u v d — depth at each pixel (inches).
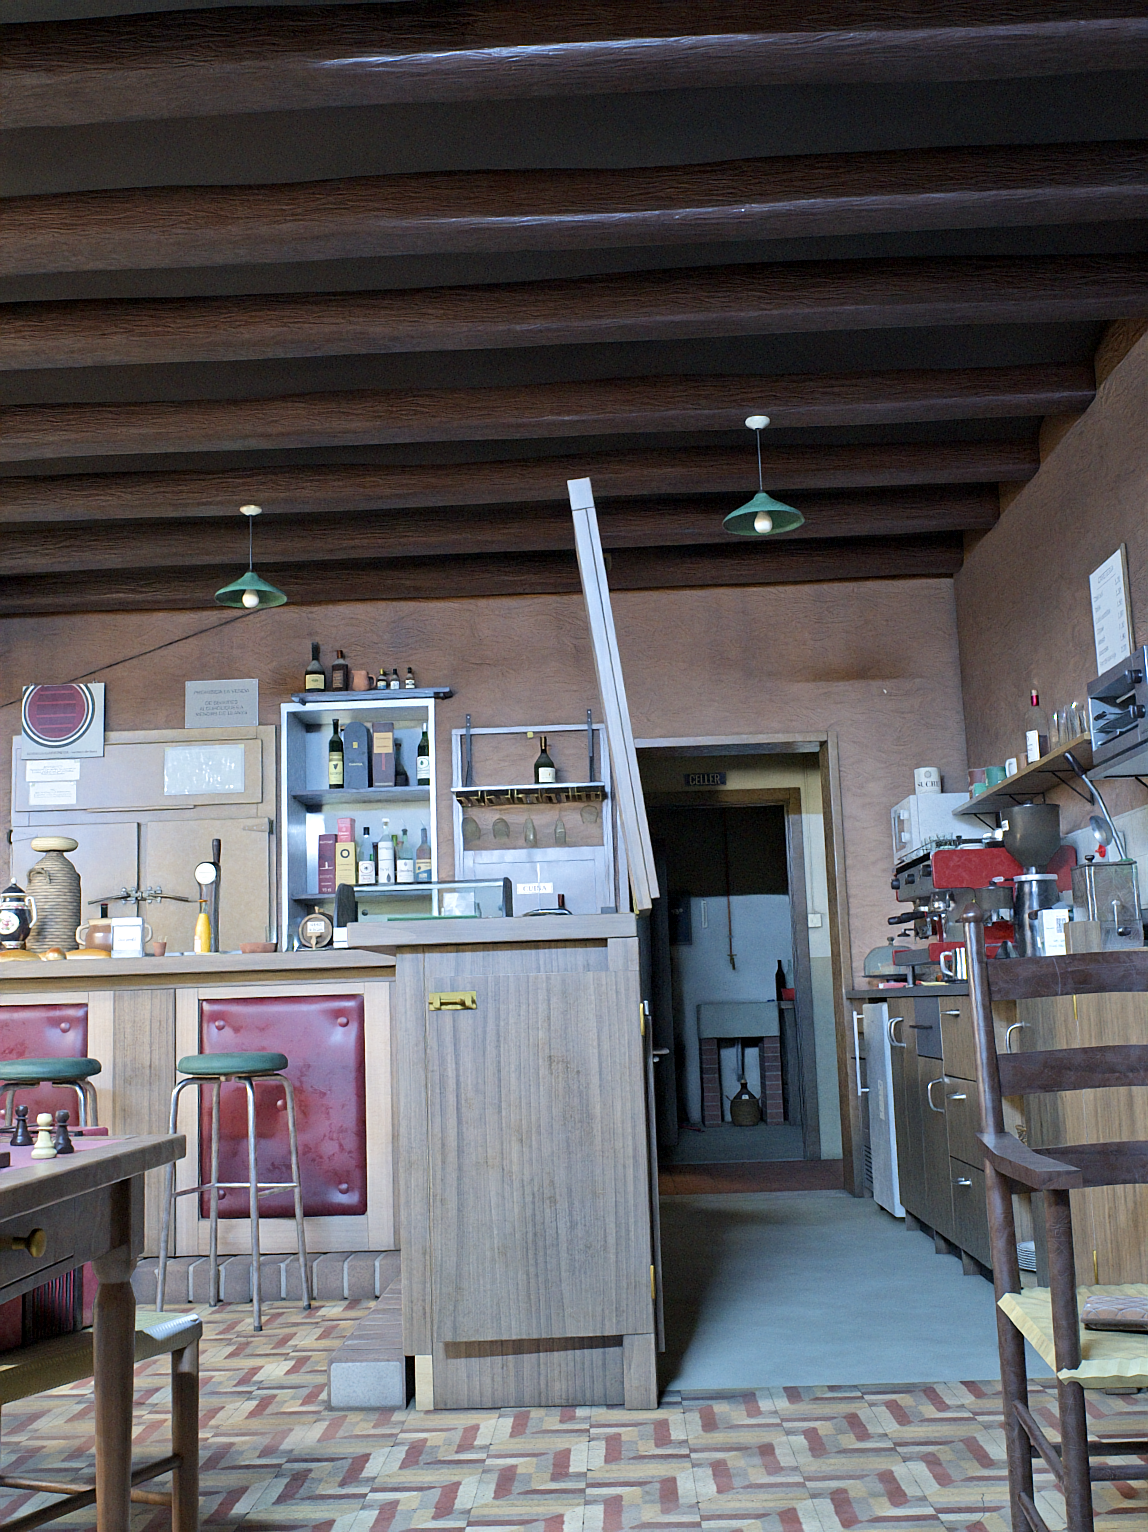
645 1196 132.48
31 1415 134.38
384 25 121.34
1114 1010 125.19
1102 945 138.83
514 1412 130.68
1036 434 221.52
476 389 197.84
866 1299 174.03
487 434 200.64
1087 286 167.77
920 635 278.04
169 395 198.17
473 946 138.29
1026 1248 163.38
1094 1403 126.46
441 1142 132.53
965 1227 181.32
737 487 225.43
